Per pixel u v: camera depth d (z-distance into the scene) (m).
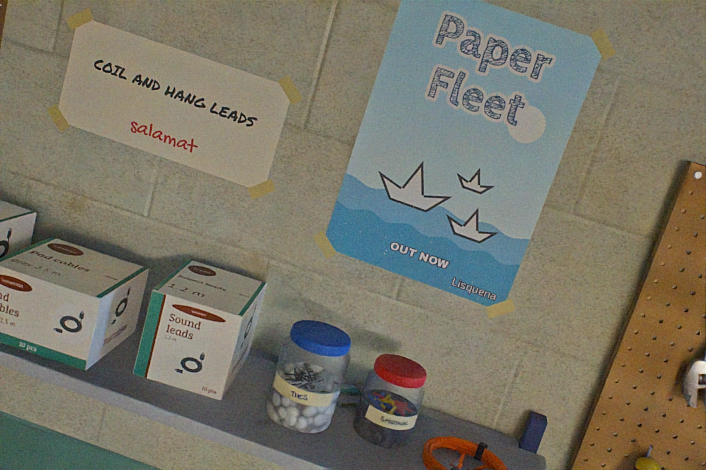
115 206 1.202
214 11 1.118
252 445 0.943
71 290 0.970
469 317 1.144
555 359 1.136
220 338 0.996
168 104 1.154
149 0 1.130
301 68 1.114
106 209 1.204
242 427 0.968
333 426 1.036
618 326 1.111
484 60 1.069
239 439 0.945
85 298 0.970
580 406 1.143
